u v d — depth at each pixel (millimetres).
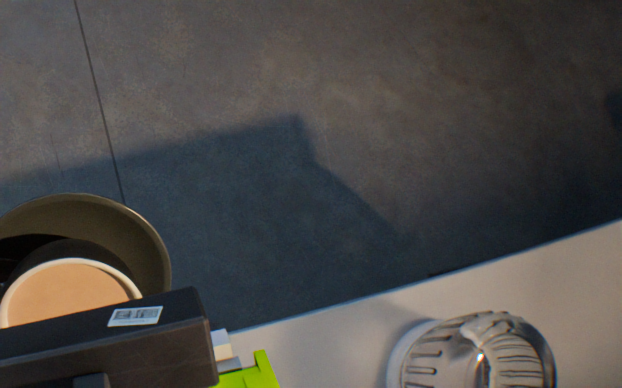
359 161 1434
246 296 1386
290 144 1447
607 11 1495
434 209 1407
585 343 478
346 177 1428
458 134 1439
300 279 1388
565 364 475
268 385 289
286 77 1478
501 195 1407
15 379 217
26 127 1474
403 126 1447
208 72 1486
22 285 341
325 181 1428
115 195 1437
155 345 214
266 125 1457
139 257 386
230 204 1425
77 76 1494
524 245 1382
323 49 1489
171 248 1411
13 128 1475
